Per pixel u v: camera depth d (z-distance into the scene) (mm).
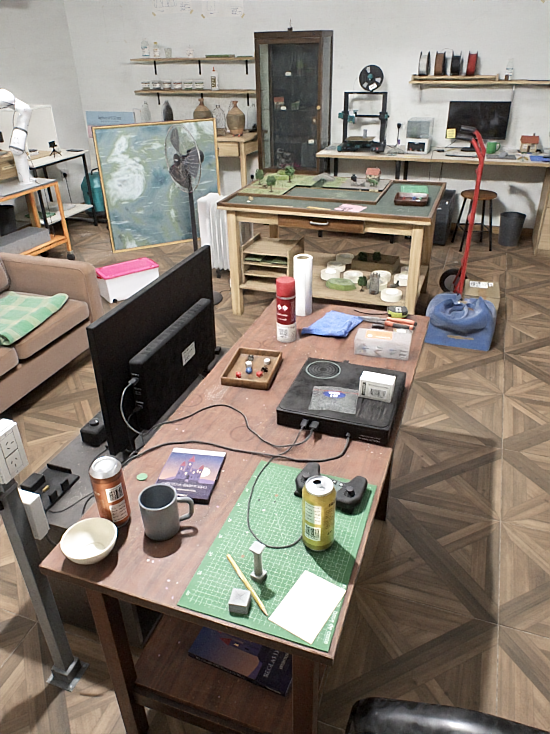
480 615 1864
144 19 5551
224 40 5395
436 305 3383
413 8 4766
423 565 2044
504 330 3641
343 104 5311
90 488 1697
